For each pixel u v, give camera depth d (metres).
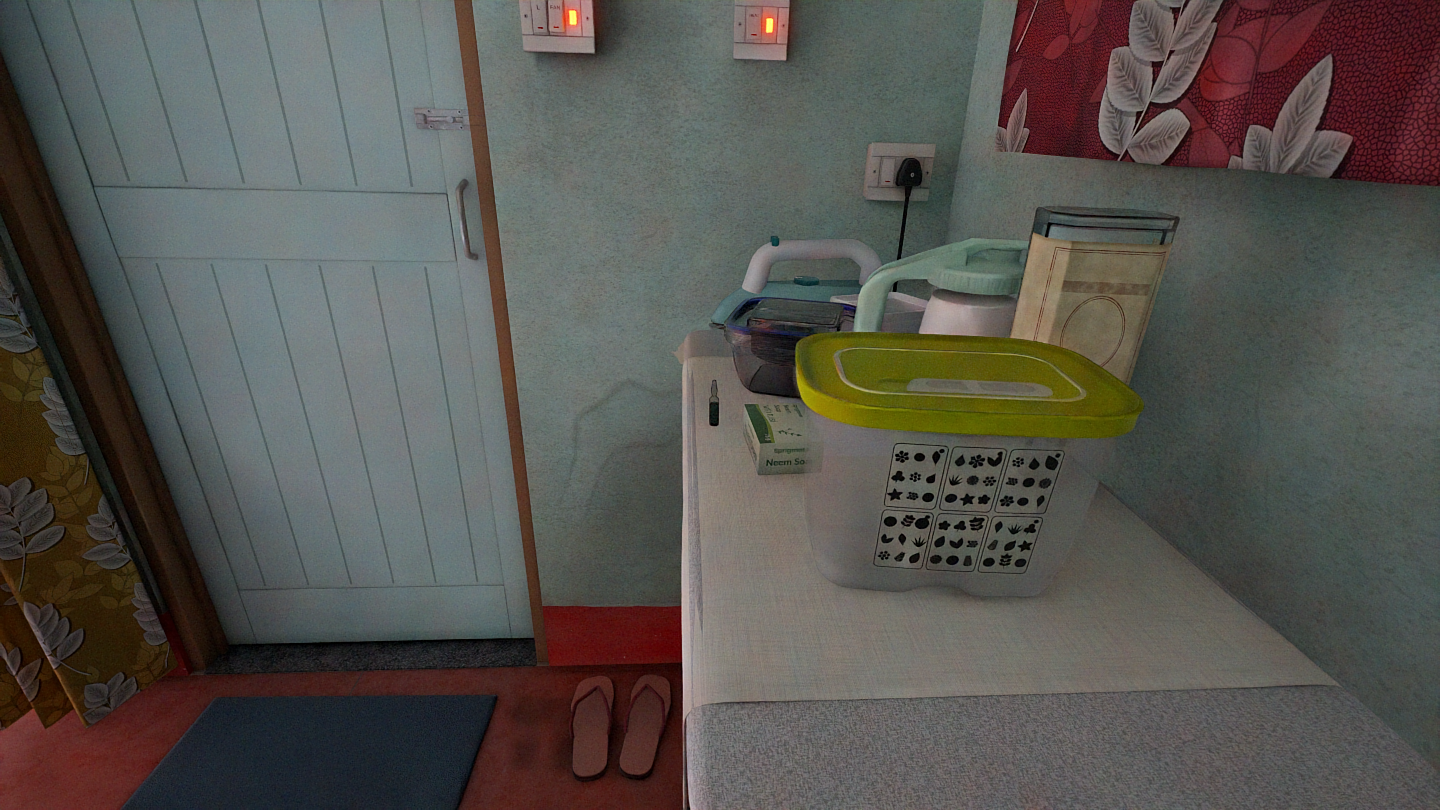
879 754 0.316
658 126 1.033
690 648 0.381
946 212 1.116
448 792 1.193
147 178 1.094
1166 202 0.616
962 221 1.066
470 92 1.008
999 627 0.398
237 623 1.483
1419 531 0.404
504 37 0.970
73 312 1.134
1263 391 0.513
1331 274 0.459
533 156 1.040
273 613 1.478
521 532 1.349
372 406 1.288
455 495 1.383
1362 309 0.438
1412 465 0.408
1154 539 0.489
